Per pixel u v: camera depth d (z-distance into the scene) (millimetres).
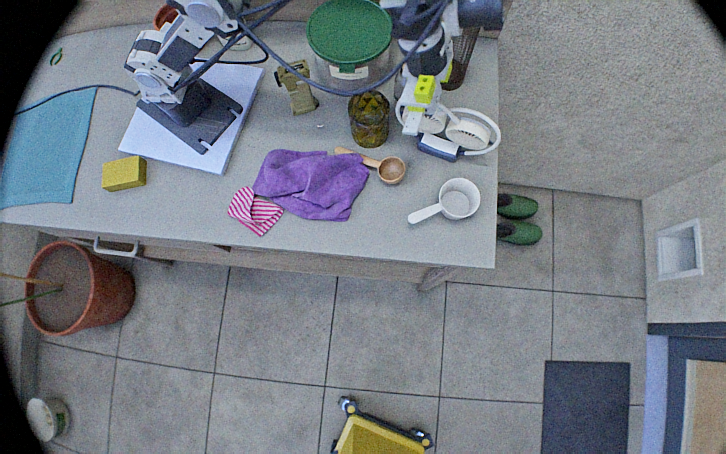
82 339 1434
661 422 1417
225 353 1443
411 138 686
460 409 1422
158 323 1459
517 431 1408
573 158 1306
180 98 588
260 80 698
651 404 1432
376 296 1502
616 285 1532
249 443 1377
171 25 480
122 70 709
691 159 1172
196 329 1459
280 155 650
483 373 1451
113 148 672
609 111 989
